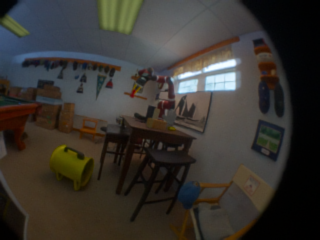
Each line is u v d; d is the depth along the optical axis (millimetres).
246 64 396
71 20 880
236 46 447
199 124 1114
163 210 767
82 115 2587
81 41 1627
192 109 1291
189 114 1341
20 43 948
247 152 402
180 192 531
